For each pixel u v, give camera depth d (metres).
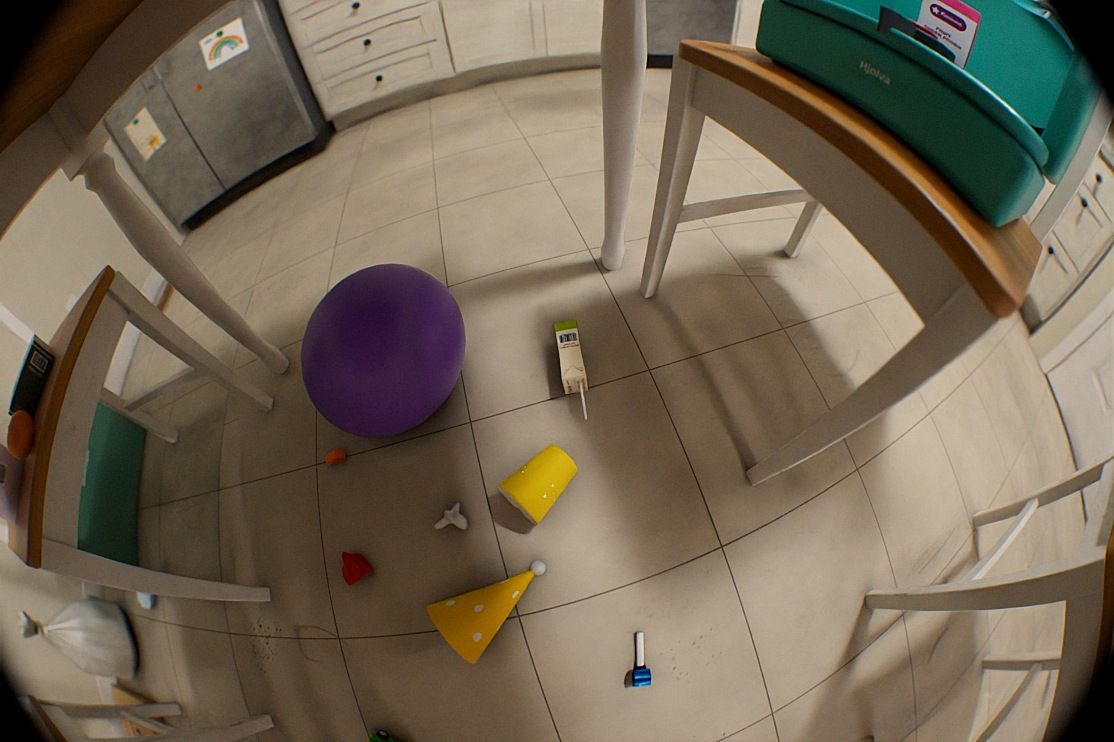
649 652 0.391
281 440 0.571
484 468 0.532
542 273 0.704
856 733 0.243
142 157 0.640
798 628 0.372
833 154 0.193
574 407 0.568
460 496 0.513
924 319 0.168
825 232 0.745
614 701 0.359
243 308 0.763
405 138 1.116
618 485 0.507
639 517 0.483
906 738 0.188
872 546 0.406
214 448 0.570
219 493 0.521
